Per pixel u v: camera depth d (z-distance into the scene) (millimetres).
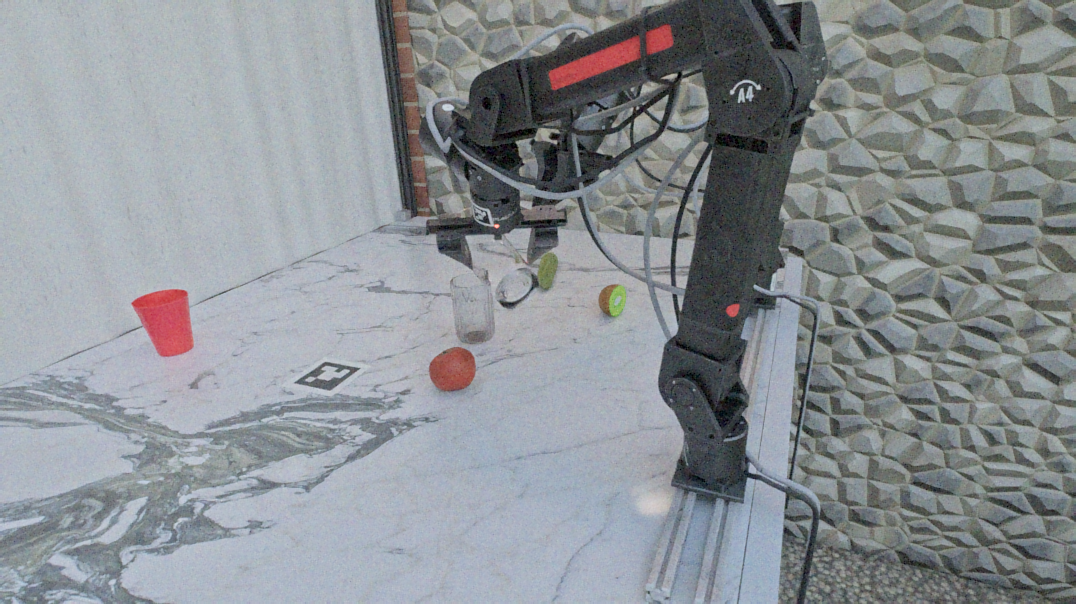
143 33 976
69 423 757
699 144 1387
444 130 620
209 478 648
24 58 834
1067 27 1073
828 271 1385
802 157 1315
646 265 626
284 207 1286
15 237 849
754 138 449
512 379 824
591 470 640
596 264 1258
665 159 1429
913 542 1563
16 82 826
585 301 1073
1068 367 1275
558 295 1104
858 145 1266
